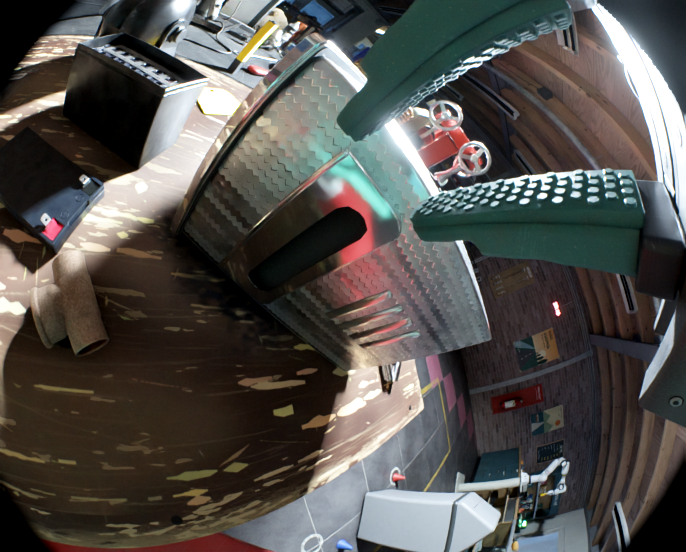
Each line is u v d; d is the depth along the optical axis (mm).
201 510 85
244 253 137
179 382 122
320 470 170
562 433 2145
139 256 125
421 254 120
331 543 726
